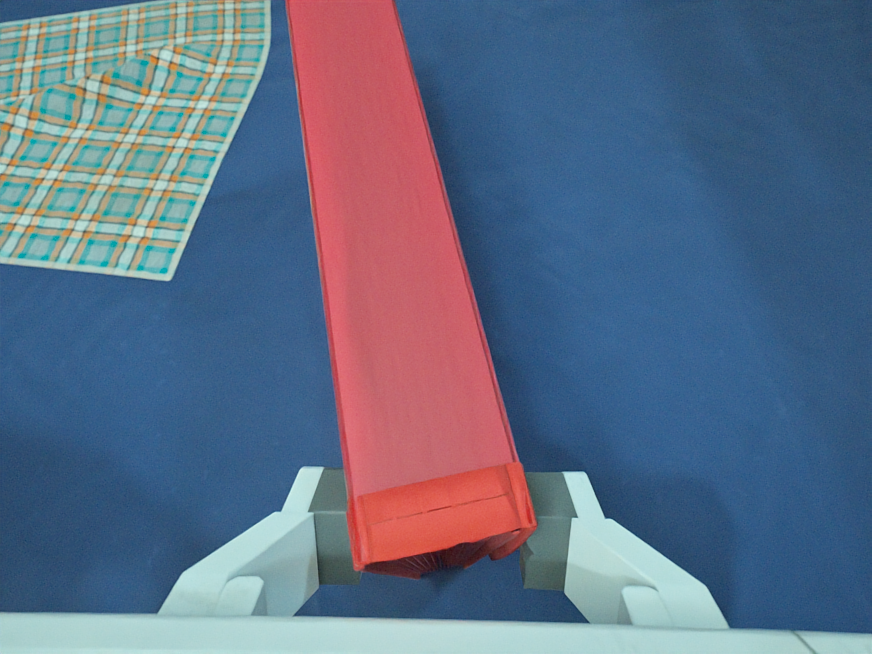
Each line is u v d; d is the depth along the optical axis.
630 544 0.095
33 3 0.537
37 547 0.314
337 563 0.108
